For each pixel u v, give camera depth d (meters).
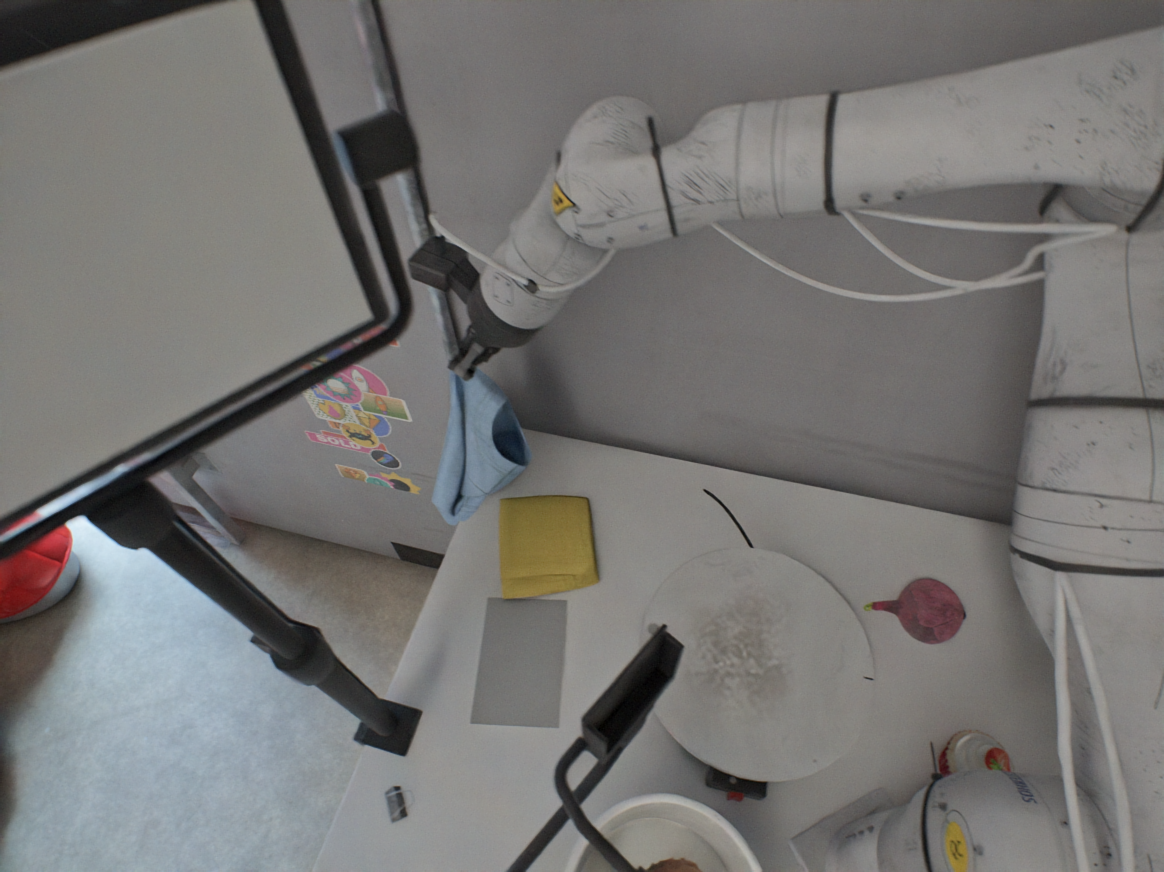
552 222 0.482
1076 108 0.305
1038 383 0.372
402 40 0.563
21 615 1.515
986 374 0.692
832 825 0.629
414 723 0.698
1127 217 0.335
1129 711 0.336
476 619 0.779
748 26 0.486
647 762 0.681
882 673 0.730
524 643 0.758
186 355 0.270
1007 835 0.344
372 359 0.963
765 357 0.757
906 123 0.340
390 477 1.261
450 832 0.645
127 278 0.235
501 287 0.535
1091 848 0.336
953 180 0.340
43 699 1.424
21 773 1.331
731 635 0.716
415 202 0.681
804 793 0.660
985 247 0.578
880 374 0.731
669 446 0.946
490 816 0.653
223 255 0.254
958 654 0.741
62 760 1.347
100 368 0.249
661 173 0.388
